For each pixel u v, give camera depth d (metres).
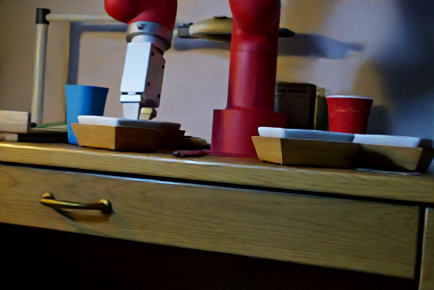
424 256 0.840
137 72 1.132
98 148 1.105
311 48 1.482
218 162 0.931
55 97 1.723
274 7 1.071
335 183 0.871
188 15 1.589
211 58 1.568
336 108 1.146
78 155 1.011
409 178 0.840
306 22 1.486
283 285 1.466
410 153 1.005
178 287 1.557
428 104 1.393
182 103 1.594
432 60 1.390
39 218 1.048
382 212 0.859
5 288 1.624
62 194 1.033
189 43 1.588
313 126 1.311
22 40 1.760
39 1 1.740
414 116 1.403
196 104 1.581
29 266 1.704
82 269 1.650
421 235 1.115
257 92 1.153
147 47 1.142
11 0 1.772
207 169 0.935
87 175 1.017
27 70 1.754
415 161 1.004
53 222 1.039
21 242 1.668
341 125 1.144
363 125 1.147
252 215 0.922
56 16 1.588
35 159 1.039
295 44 1.495
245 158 1.102
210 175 0.934
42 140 1.227
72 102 1.175
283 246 0.906
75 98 1.170
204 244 0.948
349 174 0.865
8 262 1.628
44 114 1.735
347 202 0.875
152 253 1.581
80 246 1.652
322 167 0.967
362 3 1.441
